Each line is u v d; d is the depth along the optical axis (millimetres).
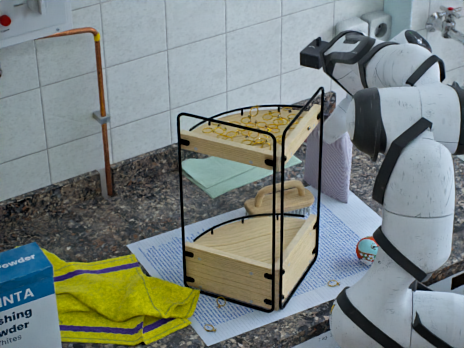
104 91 2481
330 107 2857
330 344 2348
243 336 2190
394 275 1802
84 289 2271
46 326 2033
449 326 1811
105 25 2404
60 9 2053
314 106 2191
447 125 1823
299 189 2493
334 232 2465
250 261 2209
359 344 1839
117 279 2328
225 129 2149
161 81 2553
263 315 2240
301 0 2666
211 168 2673
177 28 2509
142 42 2476
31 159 2460
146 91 2544
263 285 2219
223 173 2655
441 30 2910
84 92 2454
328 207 2542
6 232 2474
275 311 2250
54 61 2377
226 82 2658
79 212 2534
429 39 2966
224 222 2317
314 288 2308
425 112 1821
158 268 2366
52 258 2378
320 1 2700
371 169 2669
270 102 2763
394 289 1803
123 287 2292
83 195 2560
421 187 1762
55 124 2452
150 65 2516
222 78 2646
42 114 2422
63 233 2469
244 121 2183
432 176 1761
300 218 2508
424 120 1812
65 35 2315
